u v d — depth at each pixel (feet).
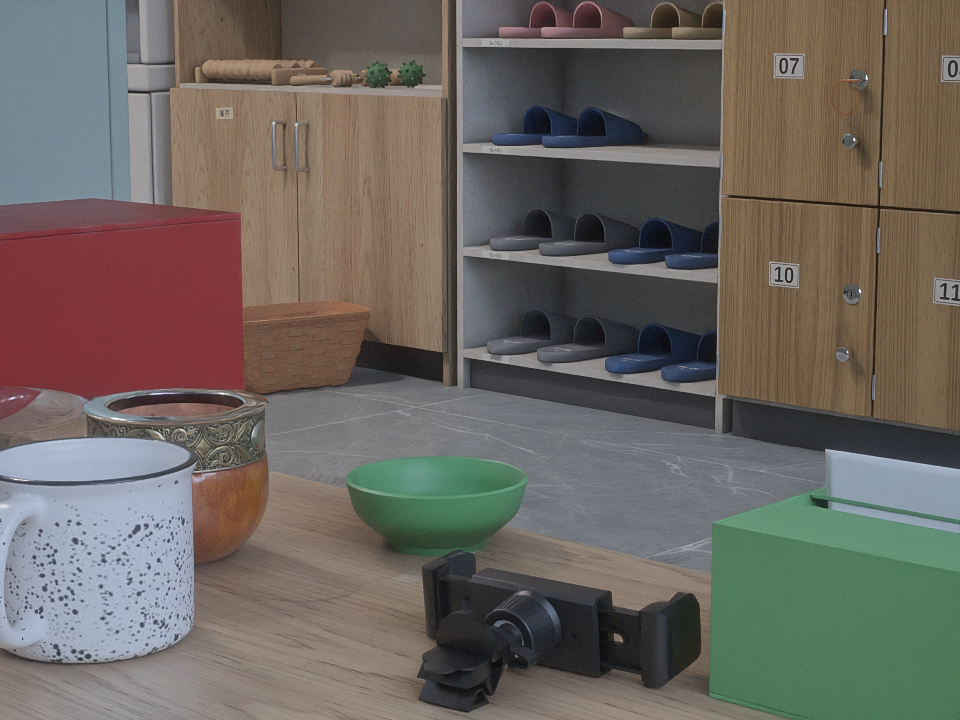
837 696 2.412
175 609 2.725
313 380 12.795
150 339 5.176
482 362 12.800
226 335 5.358
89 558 2.635
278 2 15.062
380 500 3.164
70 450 2.879
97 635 2.655
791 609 2.441
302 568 3.147
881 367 10.424
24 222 5.086
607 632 2.623
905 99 10.131
